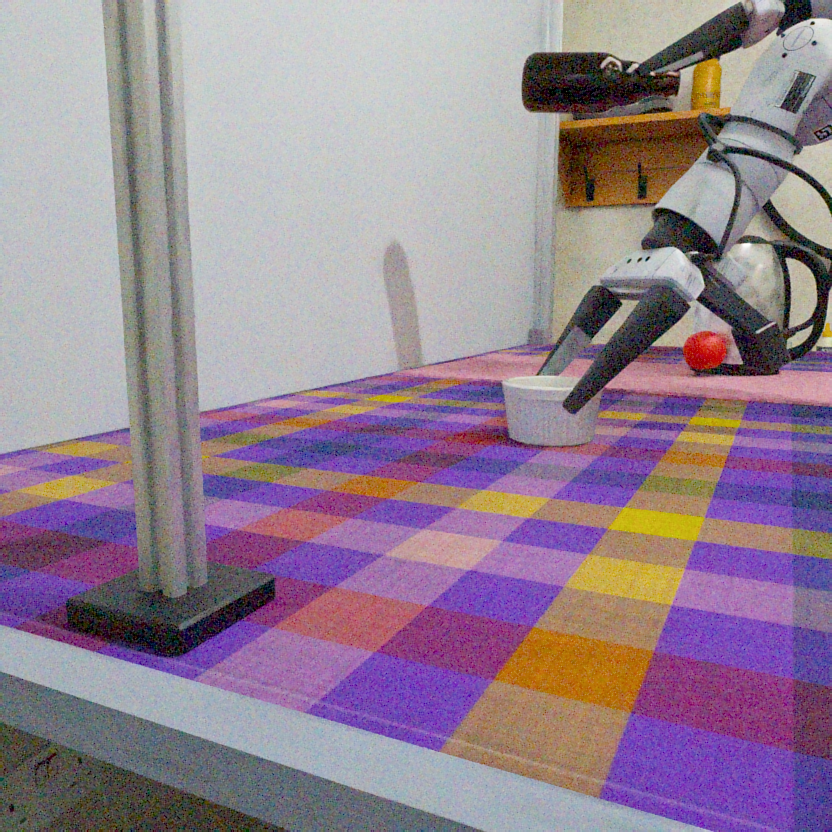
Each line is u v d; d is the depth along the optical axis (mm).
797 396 928
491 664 274
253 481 533
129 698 279
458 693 255
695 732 232
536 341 1839
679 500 486
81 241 671
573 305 2348
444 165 1340
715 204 634
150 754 294
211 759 279
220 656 280
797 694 254
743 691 256
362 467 575
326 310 1035
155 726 290
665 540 409
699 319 1175
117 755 302
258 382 913
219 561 377
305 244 978
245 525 434
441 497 493
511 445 656
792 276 2089
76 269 668
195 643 285
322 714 242
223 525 434
